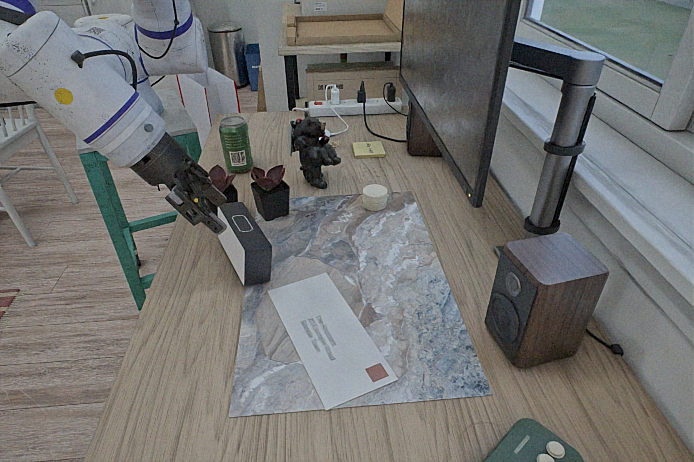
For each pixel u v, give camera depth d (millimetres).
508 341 611
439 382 606
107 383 1487
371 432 551
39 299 1811
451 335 671
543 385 602
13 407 1420
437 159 1134
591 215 698
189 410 578
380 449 534
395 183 1040
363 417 567
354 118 1357
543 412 570
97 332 1666
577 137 651
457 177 656
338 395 589
